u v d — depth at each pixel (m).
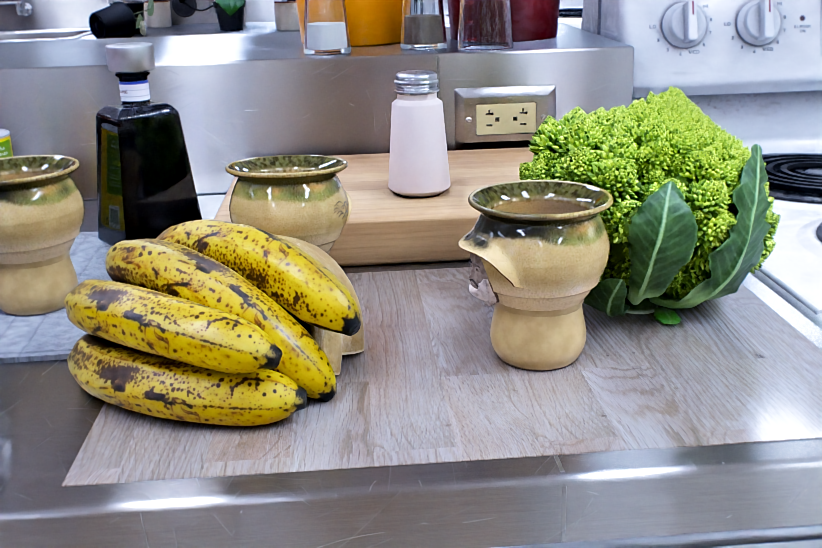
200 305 0.527
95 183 1.057
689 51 1.128
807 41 1.137
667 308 0.700
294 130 1.056
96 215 0.999
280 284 0.563
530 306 0.583
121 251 0.581
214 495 0.477
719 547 0.532
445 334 0.664
